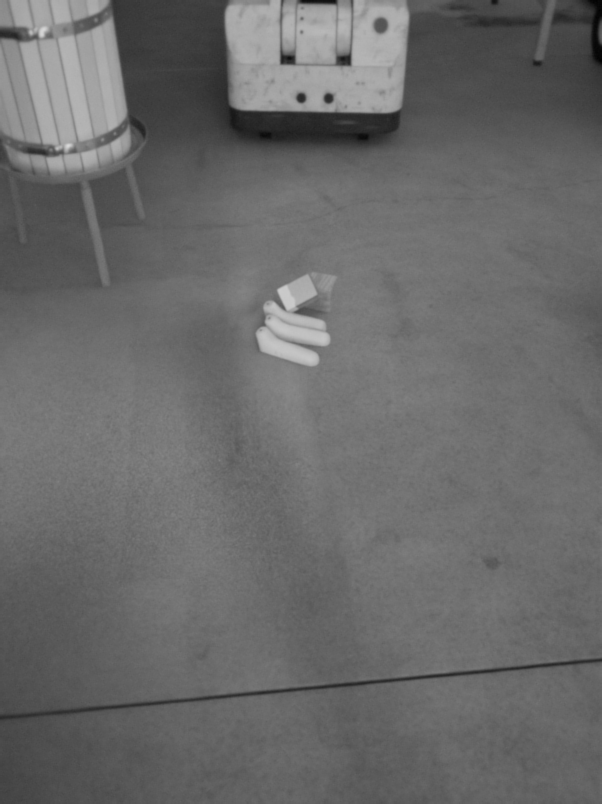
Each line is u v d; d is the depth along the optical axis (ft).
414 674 3.839
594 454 4.890
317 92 7.495
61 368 5.449
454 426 5.060
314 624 4.031
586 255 6.493
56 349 5.596
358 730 3.638
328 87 7.459
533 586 4.200
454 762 3.535
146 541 4.398
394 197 7.163
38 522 4.492
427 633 3.997
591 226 6.819
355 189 7.265
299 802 3.410
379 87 7.444
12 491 4.655
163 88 8.903
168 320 5.842
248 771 3.503
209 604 4.112
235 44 7.289
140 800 3.413
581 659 3.906
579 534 4.448
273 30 7.250
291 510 4.562
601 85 9.020
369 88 7.454
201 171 7.501
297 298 5.728
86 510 4.556
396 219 6.887
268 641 3.961
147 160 7.656
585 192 7.244
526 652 3.924
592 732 3.636
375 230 6.756
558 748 3.582
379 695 3.760
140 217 6.843
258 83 7.455
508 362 5.516
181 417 5.108
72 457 4.852
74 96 5.268
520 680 3.818
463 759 3.545
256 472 4.771
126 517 4.520
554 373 5.434
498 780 3.480
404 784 3.466
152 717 3.678
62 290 6.108
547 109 8.544
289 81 7.433
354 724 3.658
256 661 3.883
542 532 4.457
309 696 3.755
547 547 4.383
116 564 4.289
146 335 5.714
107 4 5.208
